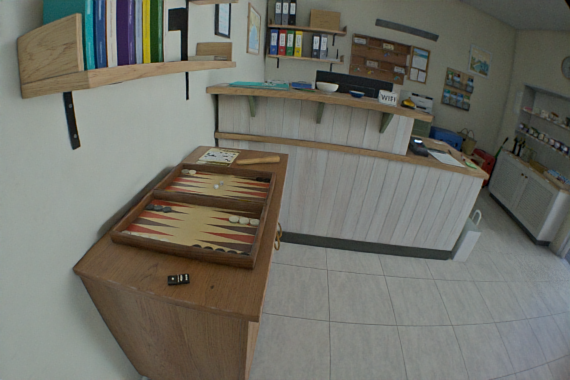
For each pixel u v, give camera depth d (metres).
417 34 2.497
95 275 0.518
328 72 1.419
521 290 1.270
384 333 1.167
